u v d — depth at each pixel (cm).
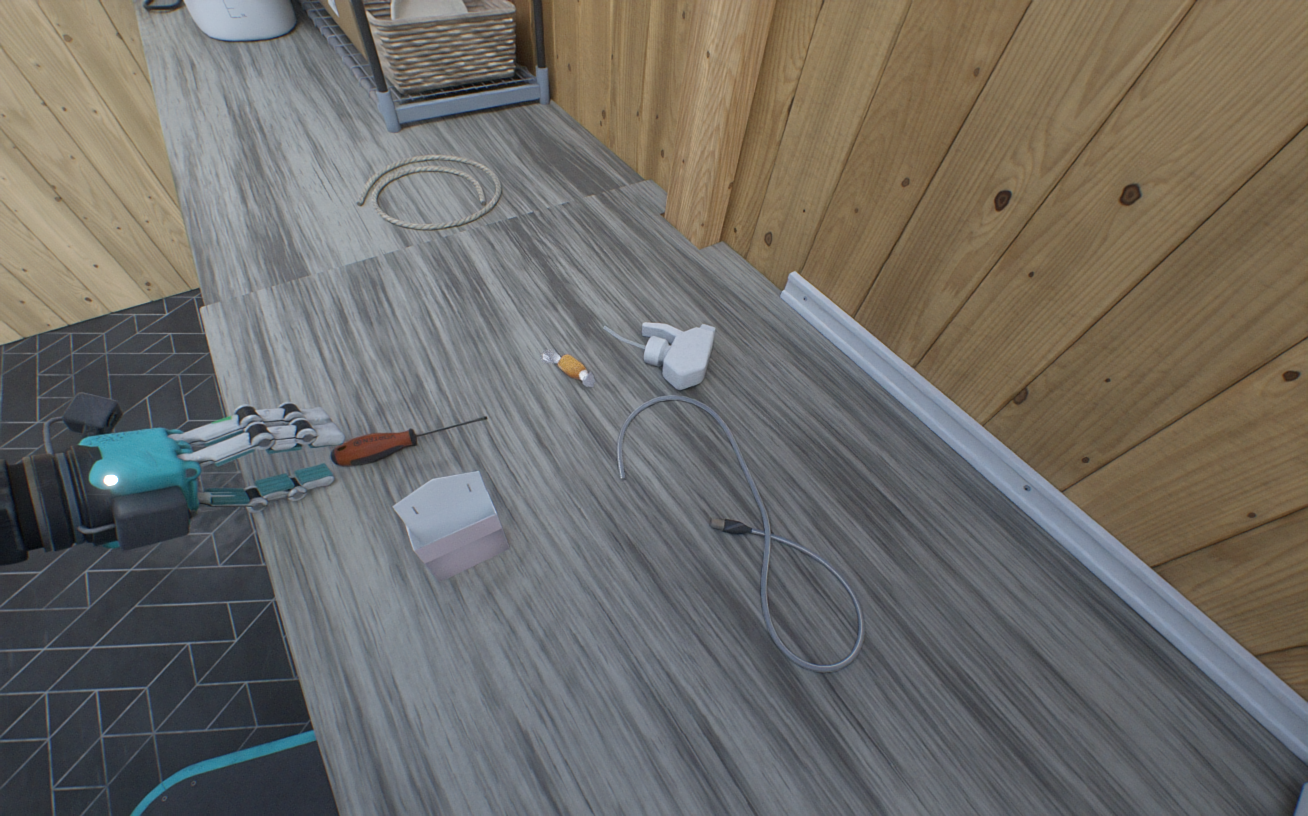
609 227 75.5
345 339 56.8
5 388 145.1
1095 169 37.7
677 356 56.3
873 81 48.7
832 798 36.0
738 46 54.5
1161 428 41.2
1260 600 39.9
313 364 54.2
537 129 93.6
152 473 32.2
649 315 64.9
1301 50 27.7
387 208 74.0
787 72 56.0
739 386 59.3
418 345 57.5
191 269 172.6
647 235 75.4
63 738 98.8
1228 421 37.2
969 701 41.0
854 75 50.0
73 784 94.7
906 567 47.7
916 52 44.5
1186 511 41.9
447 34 84.6
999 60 40.0
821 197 59.3
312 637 38.4
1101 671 43.6
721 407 57.0
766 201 66.6
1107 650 44.8
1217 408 37.5
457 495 37.8
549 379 56.7
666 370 56.2
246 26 101.1
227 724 104.3
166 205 156.1
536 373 57.0
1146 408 41.3
